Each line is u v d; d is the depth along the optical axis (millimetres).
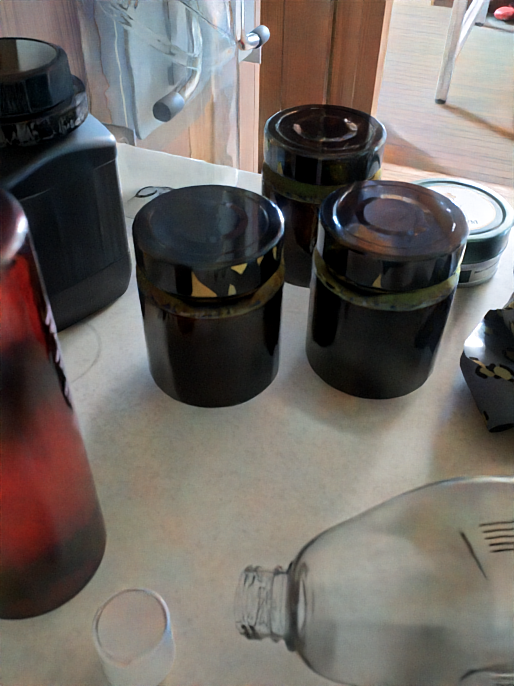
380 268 298
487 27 3740
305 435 338
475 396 345
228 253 293
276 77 2035
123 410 348
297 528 298
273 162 385
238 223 310
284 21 1920
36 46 334
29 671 250
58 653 256
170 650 245
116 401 353
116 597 244
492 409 331
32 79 308
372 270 300
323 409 351
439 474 321
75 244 364
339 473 321
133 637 233
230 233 304
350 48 1935
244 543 292
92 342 387
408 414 350
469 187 456
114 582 277
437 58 3355
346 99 2035
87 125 346
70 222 354
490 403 333
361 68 1971
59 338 389
